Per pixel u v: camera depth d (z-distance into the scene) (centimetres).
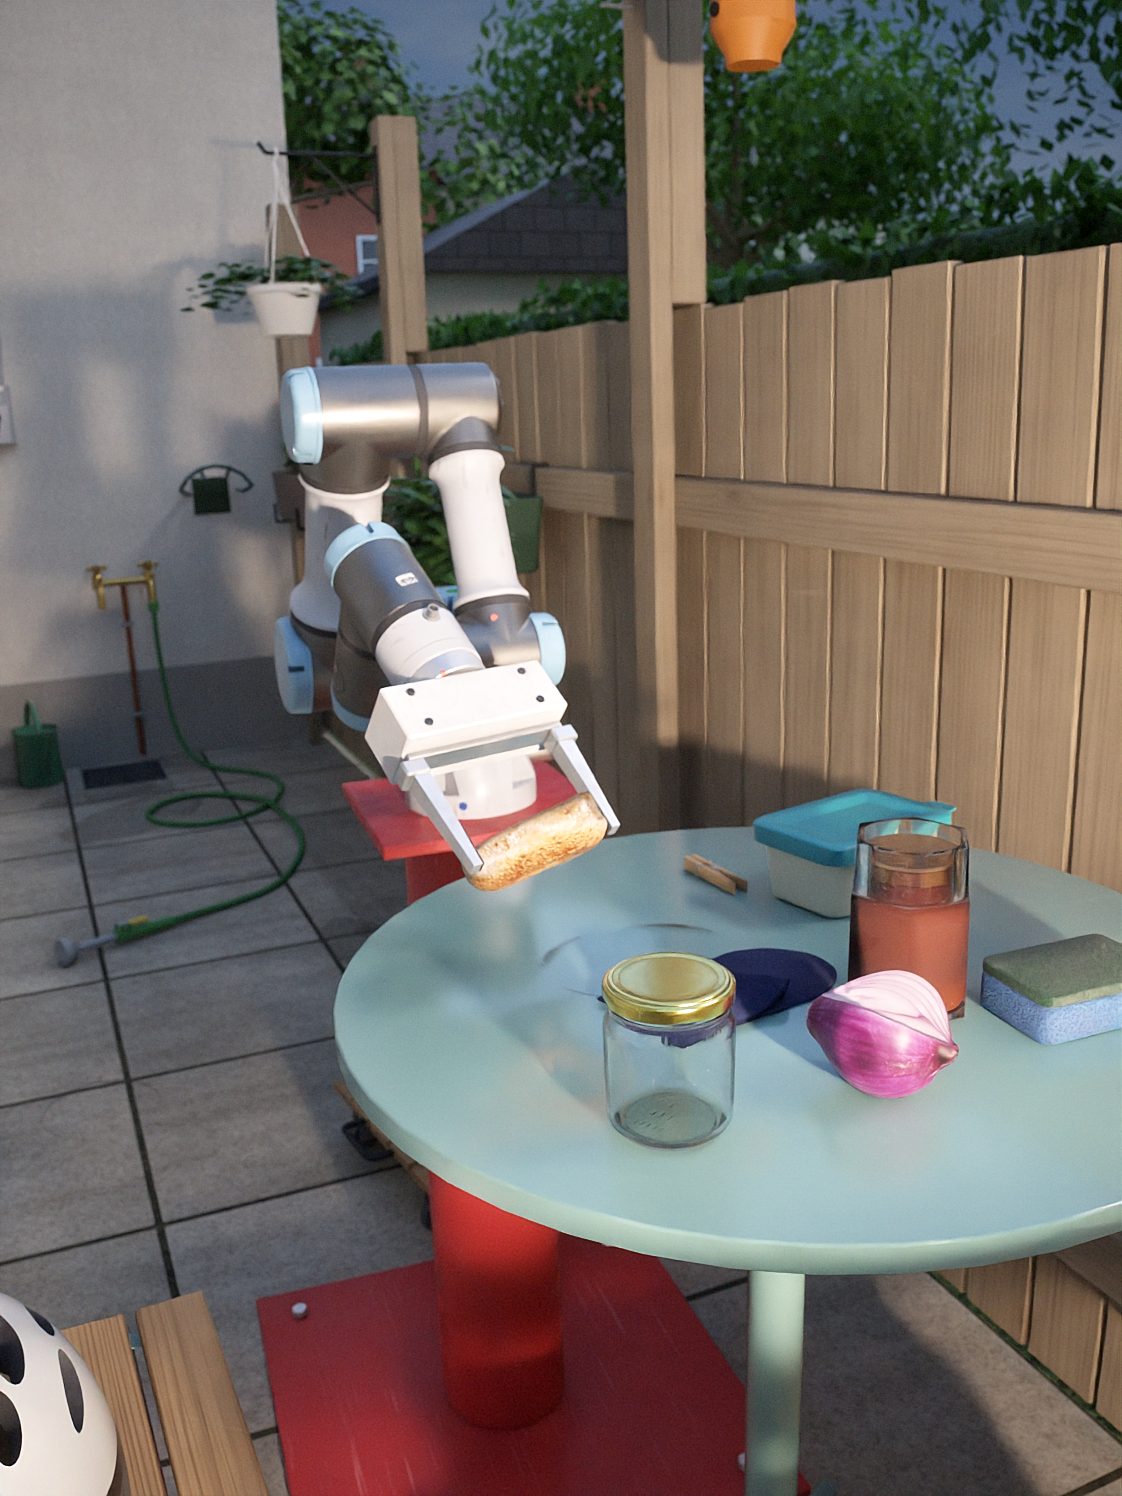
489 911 98.0
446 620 89.6
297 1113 207.0
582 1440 136.6
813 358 157.5
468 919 96.7
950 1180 62.0
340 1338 153.6
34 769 396.7
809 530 157.3
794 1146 65.5
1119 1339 130.1
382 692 83.8
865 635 155.4
